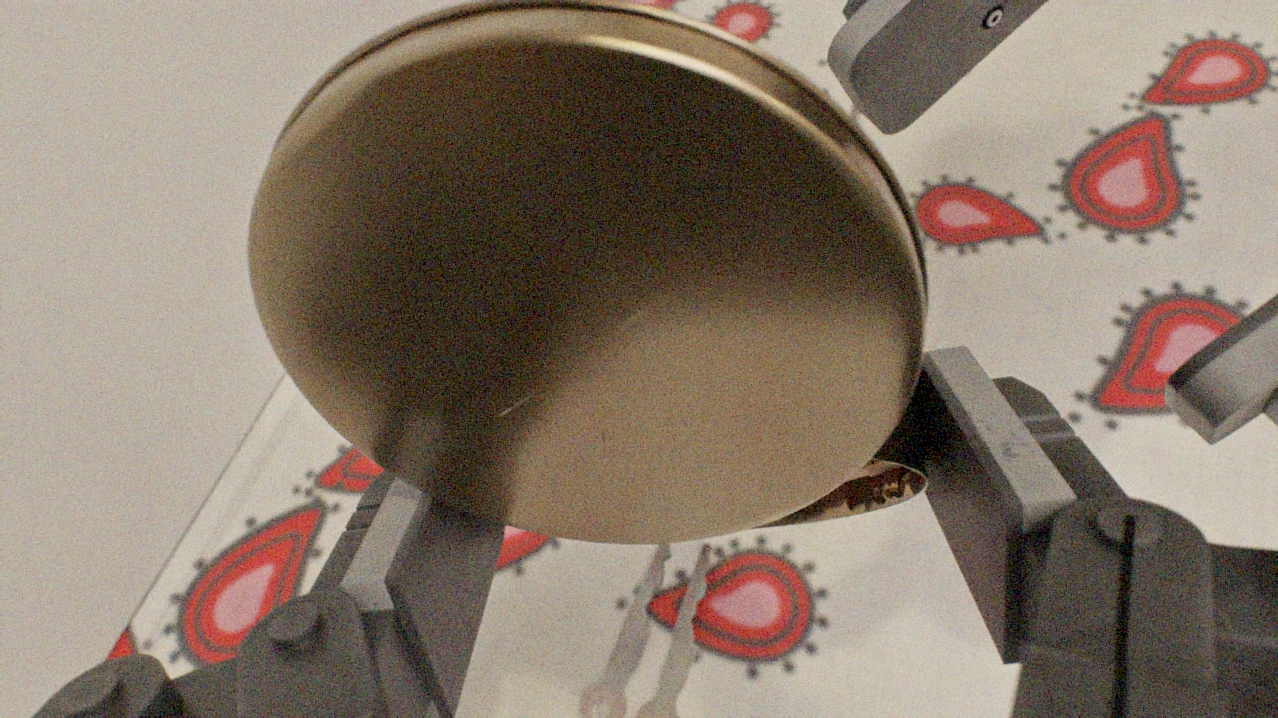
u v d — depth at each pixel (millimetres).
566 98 60
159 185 240
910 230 70
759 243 67
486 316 76
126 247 235
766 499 90
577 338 76
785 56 355
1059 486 82
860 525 252
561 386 81
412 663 93
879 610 240
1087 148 309
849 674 232
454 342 79
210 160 254
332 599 86
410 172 66
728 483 89
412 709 92
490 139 63
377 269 73
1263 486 242
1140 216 292
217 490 290
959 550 104
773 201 64
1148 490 246
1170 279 278
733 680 236
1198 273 278
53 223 214
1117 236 289
